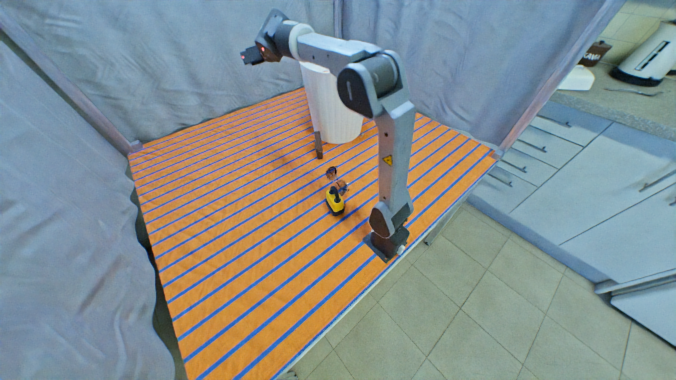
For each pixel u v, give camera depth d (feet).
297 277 1.659
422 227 1.942
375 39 3.199
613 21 3.265
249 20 2.781
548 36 1.867
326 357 3.326
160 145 2.773
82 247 1.177
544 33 1.877
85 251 1.185
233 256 1.775
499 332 3.515
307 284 1.625
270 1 2.813
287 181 2.331
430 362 3.272
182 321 1.467
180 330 1.433
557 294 3.884
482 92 2.512
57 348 0.800
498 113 2.471
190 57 2.583
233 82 3.133
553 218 3.806
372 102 0.924
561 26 1.783
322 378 3.162
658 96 2.771
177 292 1.592
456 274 4.145
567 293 3.892
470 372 3.188
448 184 2.284
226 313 1.499
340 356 3.333
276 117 3.194
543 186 3.671
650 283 3.273
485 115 2.597
